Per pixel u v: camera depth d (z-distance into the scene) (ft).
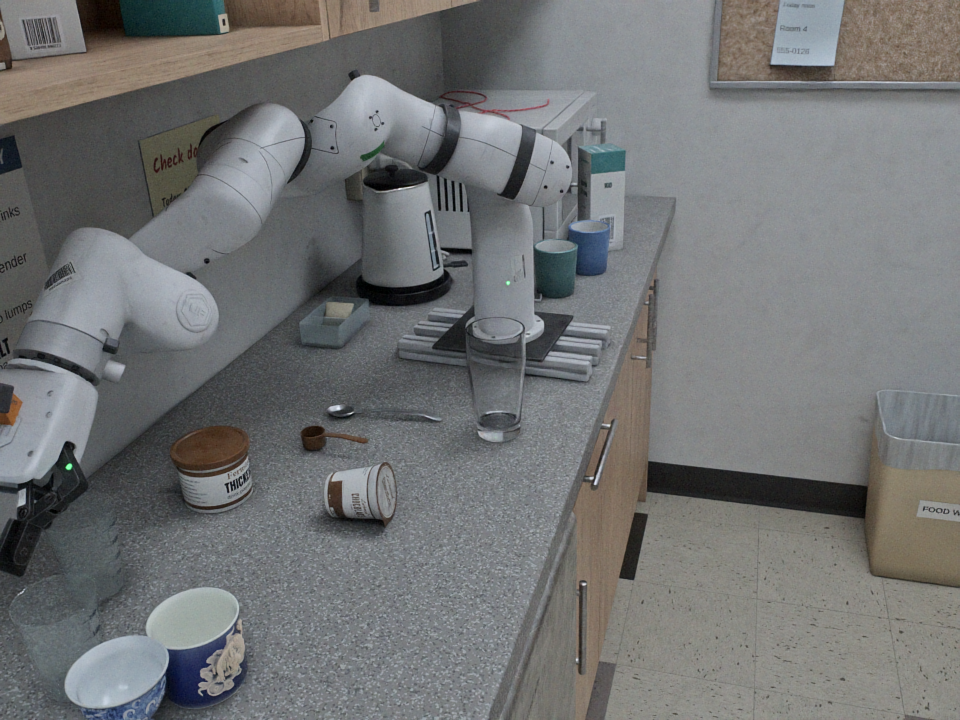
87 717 2.347
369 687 2.678
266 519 3.483
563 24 7.297
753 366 8.059
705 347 8.111
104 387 3.914
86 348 2.572
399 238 5.352
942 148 6.900
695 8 6.975
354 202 6.226
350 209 6.174
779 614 7.218
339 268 6.086
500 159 3.875
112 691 2.509
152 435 4.122
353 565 3.206
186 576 3.185
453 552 3.252
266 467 3.831
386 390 4.445
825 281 7.568
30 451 2.393
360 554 3.262
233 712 2.611
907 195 7.109
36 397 2.471
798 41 6.832
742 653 6.846
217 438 3.601
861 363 7.774
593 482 4.278
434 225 5.503
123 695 2.511
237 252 4.847
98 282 2.627
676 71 7.205
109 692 2.504
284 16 3.325
